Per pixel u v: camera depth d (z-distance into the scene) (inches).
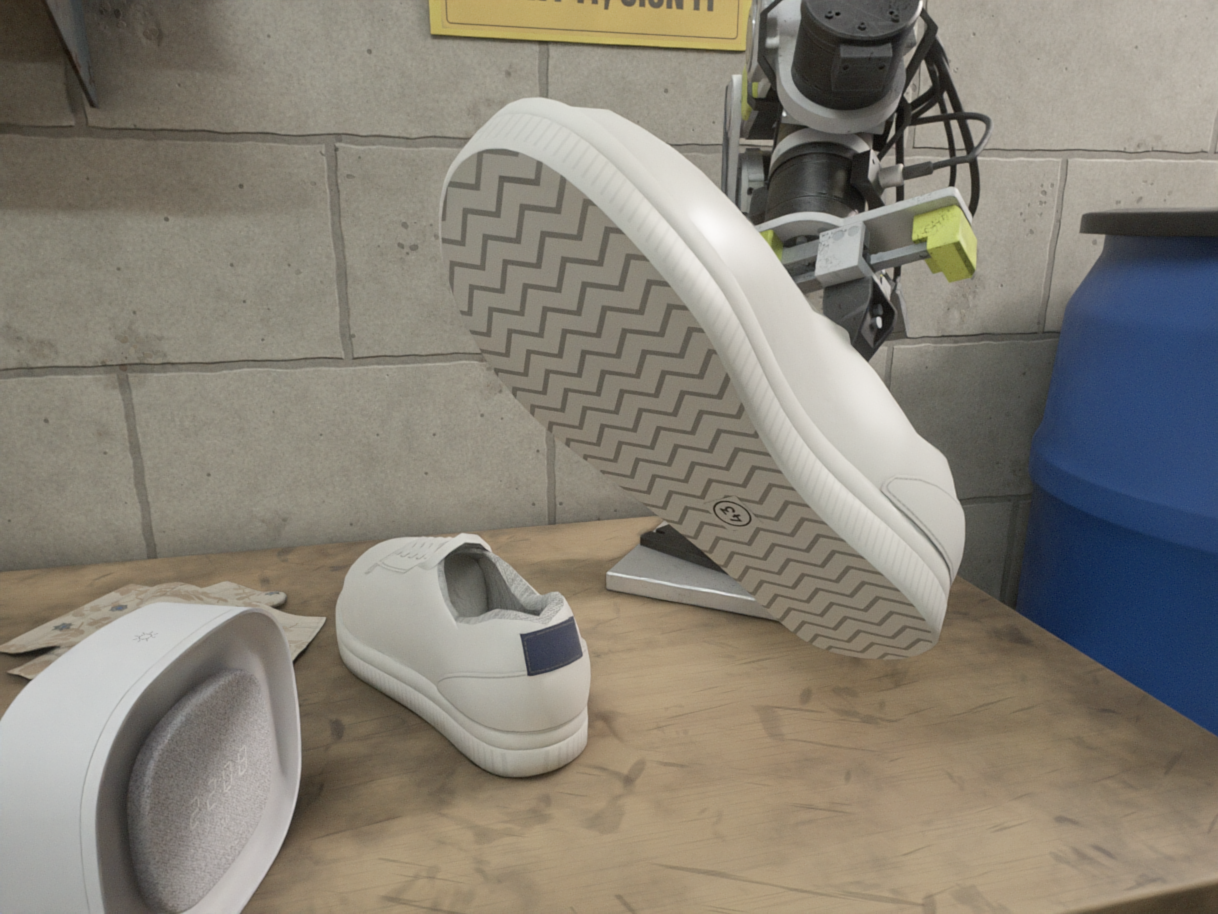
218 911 16.66
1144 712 23.77
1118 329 31.22
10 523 32.88
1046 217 40.35
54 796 12.92
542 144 10.89
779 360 13.41
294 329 33.50
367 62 31.67
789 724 23.09
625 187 11.08
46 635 27.83
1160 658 30.75
